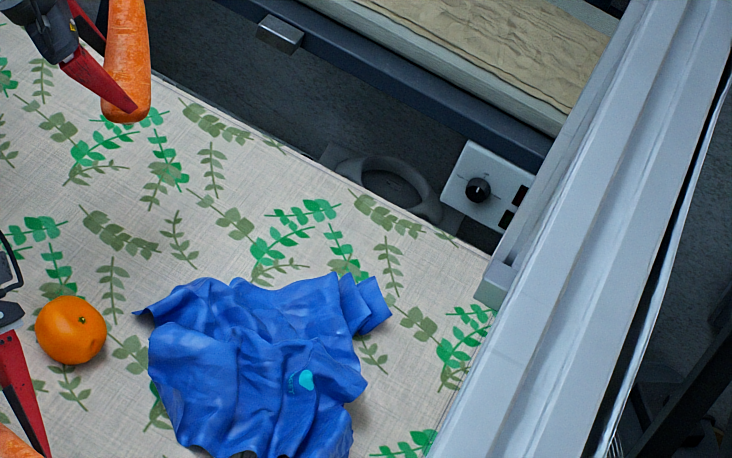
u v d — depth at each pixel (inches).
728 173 95.22
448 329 62.01
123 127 64.47
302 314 59.24
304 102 106.41
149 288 58.36
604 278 19.05
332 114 106.00
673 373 87.25
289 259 61.96
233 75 107.63
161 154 64.01
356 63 77.86
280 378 54.56
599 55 81.12
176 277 59.23
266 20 77.65
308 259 62.32
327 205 65.06
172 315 56.47
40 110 63.57
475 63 77.26
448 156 103.95
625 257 19.46
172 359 53.66
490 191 78.86
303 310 59.29
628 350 19.48
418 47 77.58
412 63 78.69
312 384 54.38
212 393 53.55
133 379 54.92
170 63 109.43
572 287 19.24
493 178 78.39
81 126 63.67
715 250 99.23
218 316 57.31
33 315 55.53
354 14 77.98
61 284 57.05
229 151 65.53
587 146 20.98
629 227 19.94
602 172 20.62
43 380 53.55
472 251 65.95
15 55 65.58
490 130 76.88
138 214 61.03
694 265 100.69
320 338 58.57
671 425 55.11
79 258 58.29
